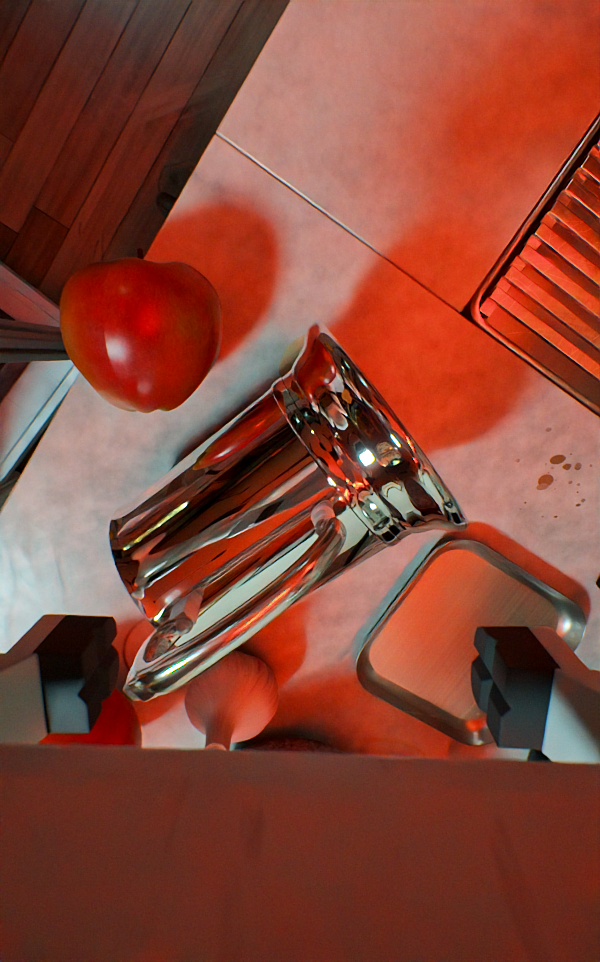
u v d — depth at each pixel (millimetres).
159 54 1014
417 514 190
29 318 971
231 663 271
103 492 277
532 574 292
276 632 303
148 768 58
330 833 51
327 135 244
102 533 282
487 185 254
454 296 265
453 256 261
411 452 170
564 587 309
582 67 245
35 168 1046
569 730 91
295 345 265
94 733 248
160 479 226
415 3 234
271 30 1017
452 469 287
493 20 238
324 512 184
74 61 1008
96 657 102
